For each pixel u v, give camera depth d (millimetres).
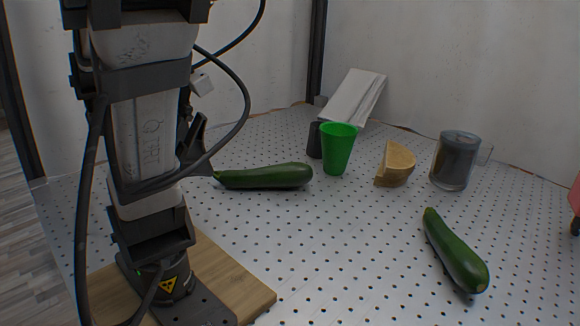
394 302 390
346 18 1000
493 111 776
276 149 794
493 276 428
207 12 171
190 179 641
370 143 866
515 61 698
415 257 468
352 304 386
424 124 935
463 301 388
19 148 493
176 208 305
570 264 440
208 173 508
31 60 498
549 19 614
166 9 176
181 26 172
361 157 784
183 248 334
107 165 671
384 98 1002
